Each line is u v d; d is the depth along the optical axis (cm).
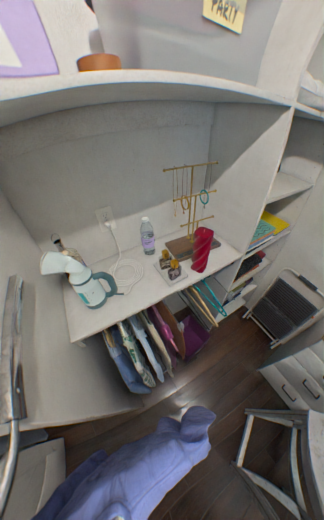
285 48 28.6
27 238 50.8
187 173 73.7
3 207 39.7
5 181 40.8
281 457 81.4
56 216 56.6
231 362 136.2
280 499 64.5
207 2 18.0
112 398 61.2
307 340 83.3
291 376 88.9
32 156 41.2
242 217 70.4
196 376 130.3
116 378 83.5
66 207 56.6
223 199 76.1
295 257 104.1
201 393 120.7
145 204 73.4
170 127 56.4
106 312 59.5
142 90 26.8
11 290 29.9
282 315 131.9
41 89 14.5
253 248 85.2
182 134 60.4
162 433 37.8
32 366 27.4
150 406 115.6
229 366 133.9
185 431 33.6
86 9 26.3
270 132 44.1
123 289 66.7
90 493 20.0
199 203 90.1
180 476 20.2
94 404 43.8
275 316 125.4
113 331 86.3
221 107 54.2
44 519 25.5
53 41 26.7
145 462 22.7
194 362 138.6
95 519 16.5
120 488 18.4
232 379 126.2
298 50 27.2
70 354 46.9
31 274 44.7
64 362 40.9
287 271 113.8
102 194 60.7
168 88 26.2
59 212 56.3
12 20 11.1
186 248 80.0
